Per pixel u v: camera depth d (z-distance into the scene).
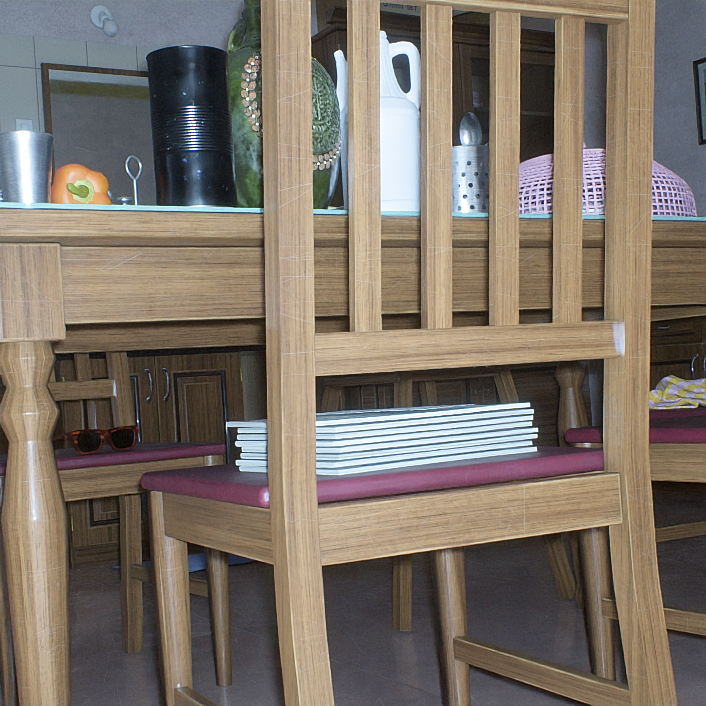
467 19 5.128
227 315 1.472
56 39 4.496
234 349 4.236
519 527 1.211
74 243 1.358
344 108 1.719
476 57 4.972
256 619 2.840
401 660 2.321
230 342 2.289
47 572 1.317
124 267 1.407
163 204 1.442
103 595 3.351
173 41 4.747
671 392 2.424
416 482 1.194
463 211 1.721
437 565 1.628
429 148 1.145
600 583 1.828
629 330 1.258
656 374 5.048
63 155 4.464
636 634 1.262
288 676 1.098
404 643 2.470
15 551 1.315
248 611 2.952
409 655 2.359
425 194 1.150
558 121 1.216
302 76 1.067
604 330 1.254
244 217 1.417
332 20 4.604
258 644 2.557
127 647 2.557
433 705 1.985
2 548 1.992
